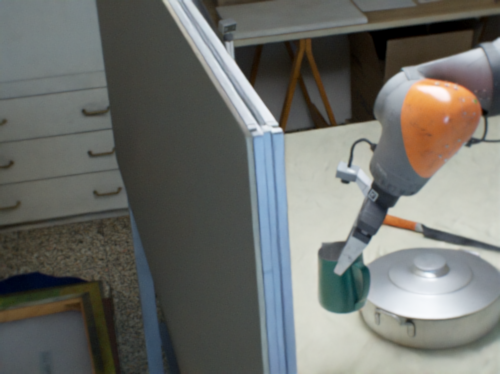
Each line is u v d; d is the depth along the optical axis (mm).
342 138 3086
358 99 4749
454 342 2101
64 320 2200
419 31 4809
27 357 2089
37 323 2198
